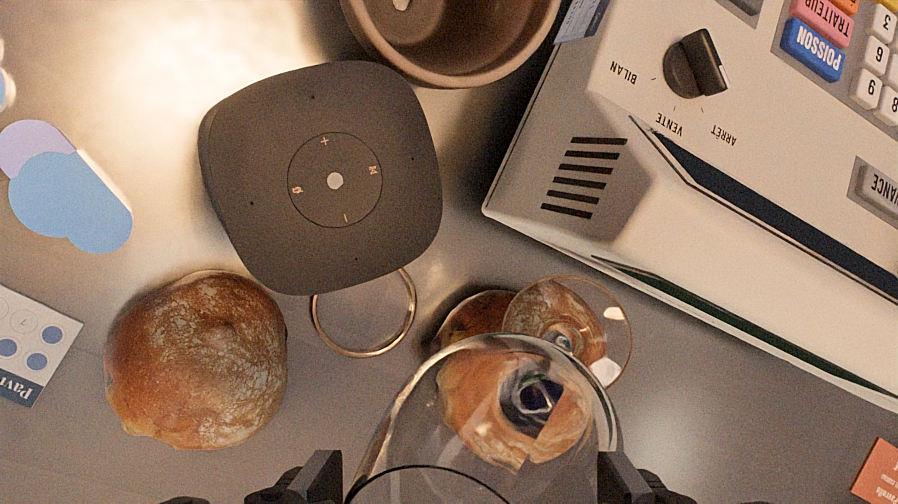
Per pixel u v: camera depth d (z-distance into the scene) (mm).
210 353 377
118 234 398
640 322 538
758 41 414
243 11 413
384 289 467
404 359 480
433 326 483
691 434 571
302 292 313
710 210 295
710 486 586
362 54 439
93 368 416
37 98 386
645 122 374
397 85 312
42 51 383
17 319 397
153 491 438
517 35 384
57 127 391
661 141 345
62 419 415
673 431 565
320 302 455
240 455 453
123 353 380
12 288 396
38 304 399
